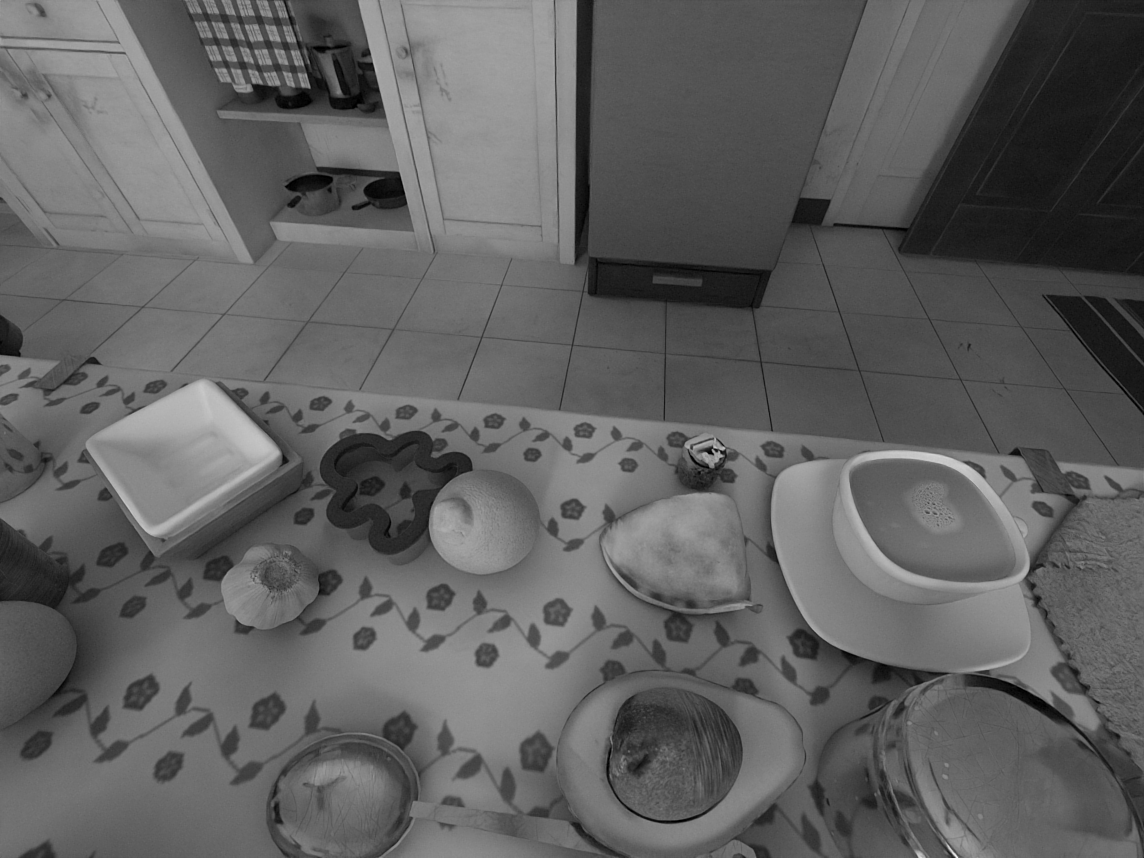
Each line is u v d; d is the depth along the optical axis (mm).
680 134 1358
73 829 253
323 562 346
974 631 308
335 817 256
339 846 246
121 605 326
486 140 1666
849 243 2080
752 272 1665
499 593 333
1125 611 326
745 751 250
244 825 255
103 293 1820
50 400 442
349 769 268
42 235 1972
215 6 1412
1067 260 1923
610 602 330
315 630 317
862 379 1565
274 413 434
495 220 1873
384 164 2217
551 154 1665
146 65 1465
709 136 1353
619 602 330
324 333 1686
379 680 299
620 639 315
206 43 1483
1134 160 1659
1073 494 385
